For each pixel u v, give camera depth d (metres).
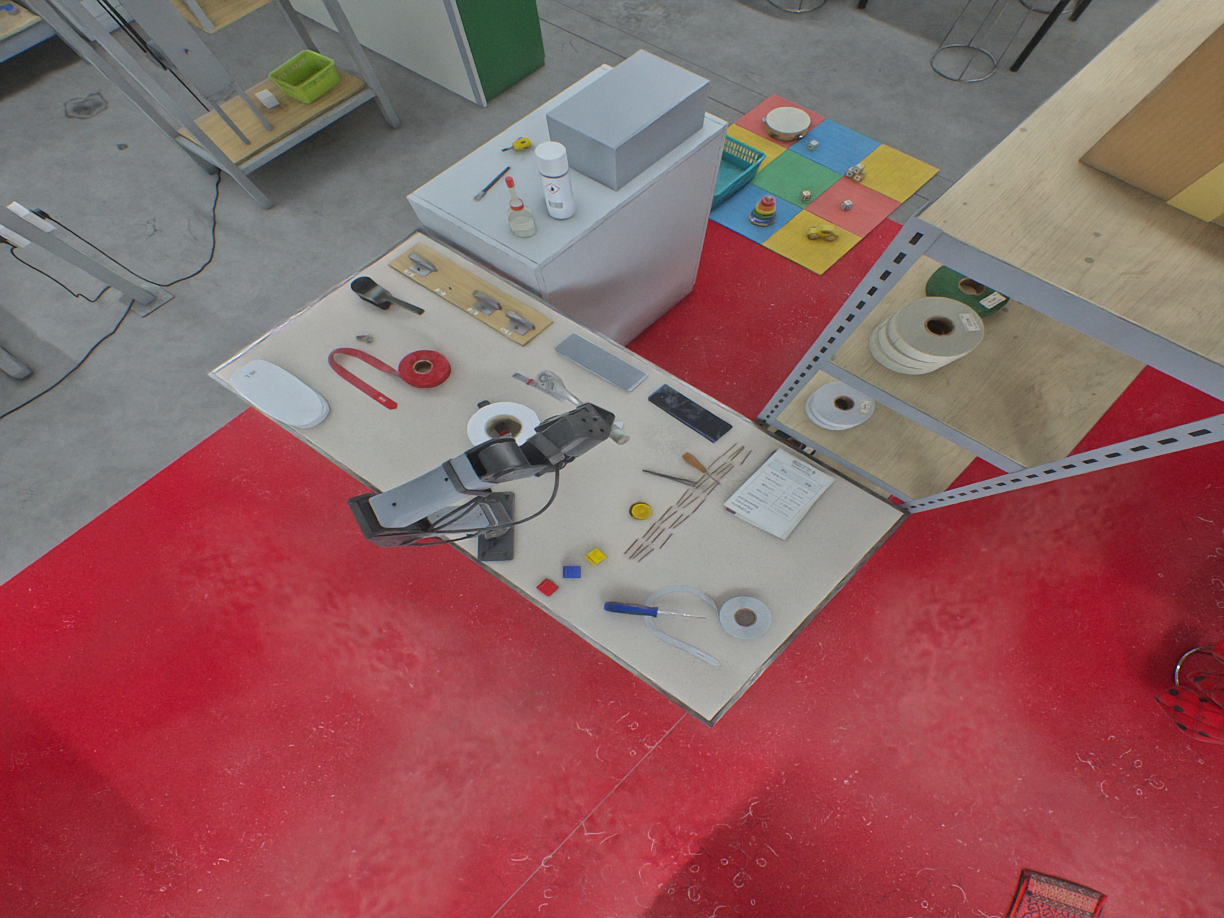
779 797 1.723
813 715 1.796
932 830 1.693
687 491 1.244
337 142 2.579
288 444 2.105
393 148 2.565
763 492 1.233
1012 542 1.969
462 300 1.393
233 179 2.514
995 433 0.883
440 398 1.321
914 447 1.245
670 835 1.693
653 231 1.624
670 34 2.788
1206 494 2.019
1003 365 0.921
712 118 1.464
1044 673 1.831
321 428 1.299
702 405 1.310
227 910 1.641
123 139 2.594
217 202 2.473
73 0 1.586
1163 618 1.884
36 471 2.079
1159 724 1.781
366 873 1.667
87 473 2.075
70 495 2.049
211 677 1.845
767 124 2.525
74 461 2.091
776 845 1.683
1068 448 0.874
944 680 1.827
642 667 1.128
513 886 1.654
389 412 1.310
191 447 2.105
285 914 1.636
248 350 1.367
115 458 2.093
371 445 1.284
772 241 2.374
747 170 2.334
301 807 1.723
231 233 2.419
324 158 2.549
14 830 1.709
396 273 1.434
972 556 1.954
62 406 2.163
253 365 1.328
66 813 1.723
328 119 2.355
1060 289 0.563
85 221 2.445
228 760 1.766
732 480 1.252
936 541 1.972
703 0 2.865
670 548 1.204
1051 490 2.028
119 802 1.731
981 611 1.895
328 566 1.958
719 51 2.748
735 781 1.738
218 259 2.376
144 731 1.795
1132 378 0.912
